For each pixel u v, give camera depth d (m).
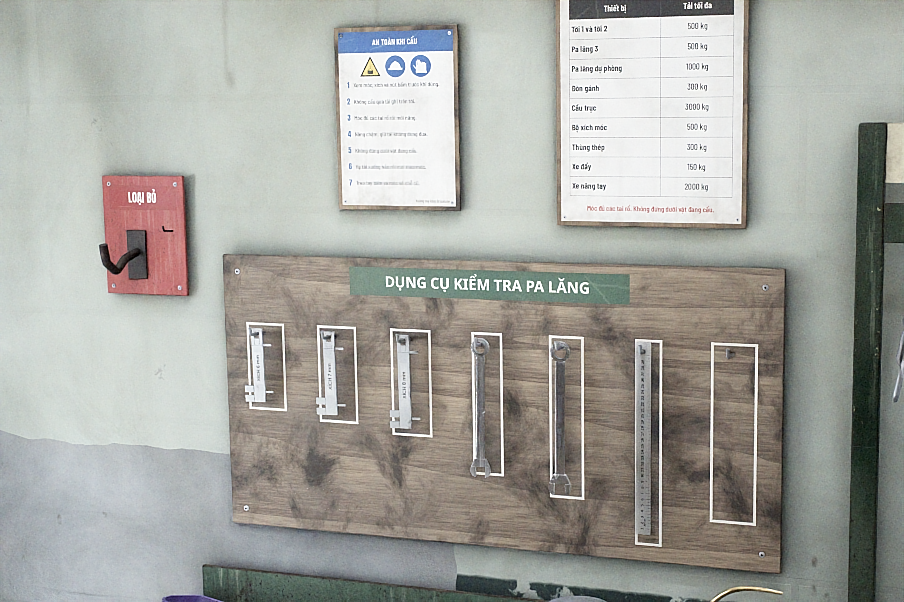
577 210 2.431
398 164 2.526
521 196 2.476
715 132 2.337
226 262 2.650
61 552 2.897
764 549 2.393
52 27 2.735
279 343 2.638
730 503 2.402
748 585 2.440
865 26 2.253
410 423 2.535
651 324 2.403
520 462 2.515
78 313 2.805
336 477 2.637
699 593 2.470
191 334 2.728
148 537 2.824
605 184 2.409
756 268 2.335
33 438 2.881
